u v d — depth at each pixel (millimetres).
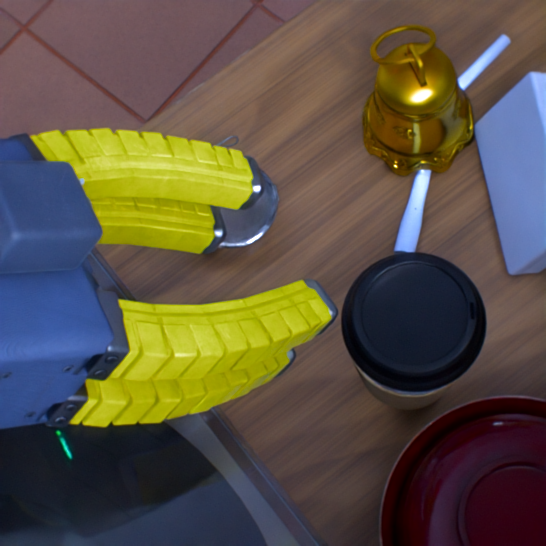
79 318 460
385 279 644
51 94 1664
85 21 1692
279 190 773
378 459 724
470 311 669
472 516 627
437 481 635
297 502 719
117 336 468
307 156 778
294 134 783
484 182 768
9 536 625
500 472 632
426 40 796
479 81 787
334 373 739
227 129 786
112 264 765
